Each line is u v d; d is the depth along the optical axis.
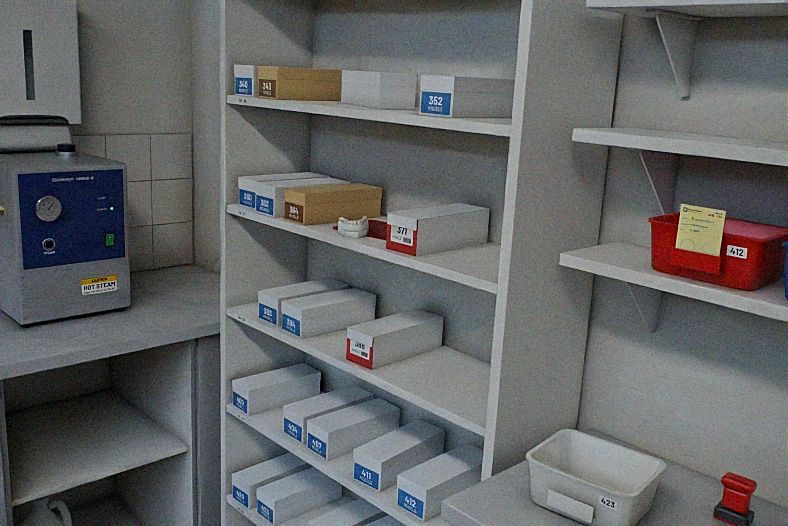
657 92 1.432
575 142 1.424
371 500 1.739
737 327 1.378
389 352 1.743
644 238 1.488
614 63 1.459
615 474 1.363
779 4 1.089
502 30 1.649
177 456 2.311
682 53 1.342
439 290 1.882
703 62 1.363
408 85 1.656
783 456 1.347
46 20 2.158
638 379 1.535
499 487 1.369
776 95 1.281
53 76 2.202
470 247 1.678
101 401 2.510
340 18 2.020
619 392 1.570
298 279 2.246
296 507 2.130
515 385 1.453
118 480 2.668
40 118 2.223
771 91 1.286
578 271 1.521
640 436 1.548
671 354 1.477
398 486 1.687
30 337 1.969
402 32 1.864
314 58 2.118
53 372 2.475
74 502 2.616
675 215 1.344
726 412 1.412
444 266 1.500
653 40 1.425
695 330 1.436
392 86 1.643
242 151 2.030
